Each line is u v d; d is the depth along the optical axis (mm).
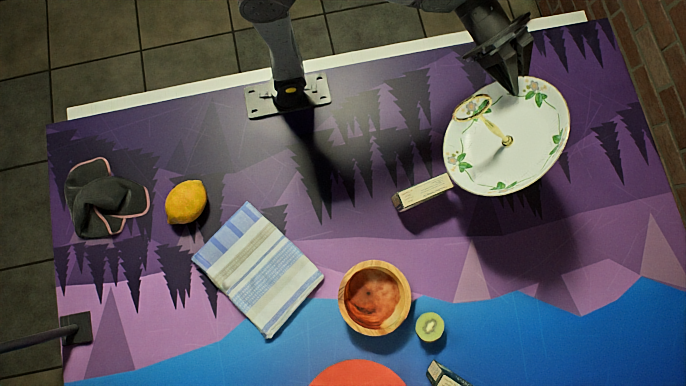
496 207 849
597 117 889
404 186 858
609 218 844
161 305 810
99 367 786
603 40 926
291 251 816
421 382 782
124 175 863
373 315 791
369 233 839
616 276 821
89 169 851
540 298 813
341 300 752
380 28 1896
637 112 891
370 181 860
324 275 822
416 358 790
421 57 917
